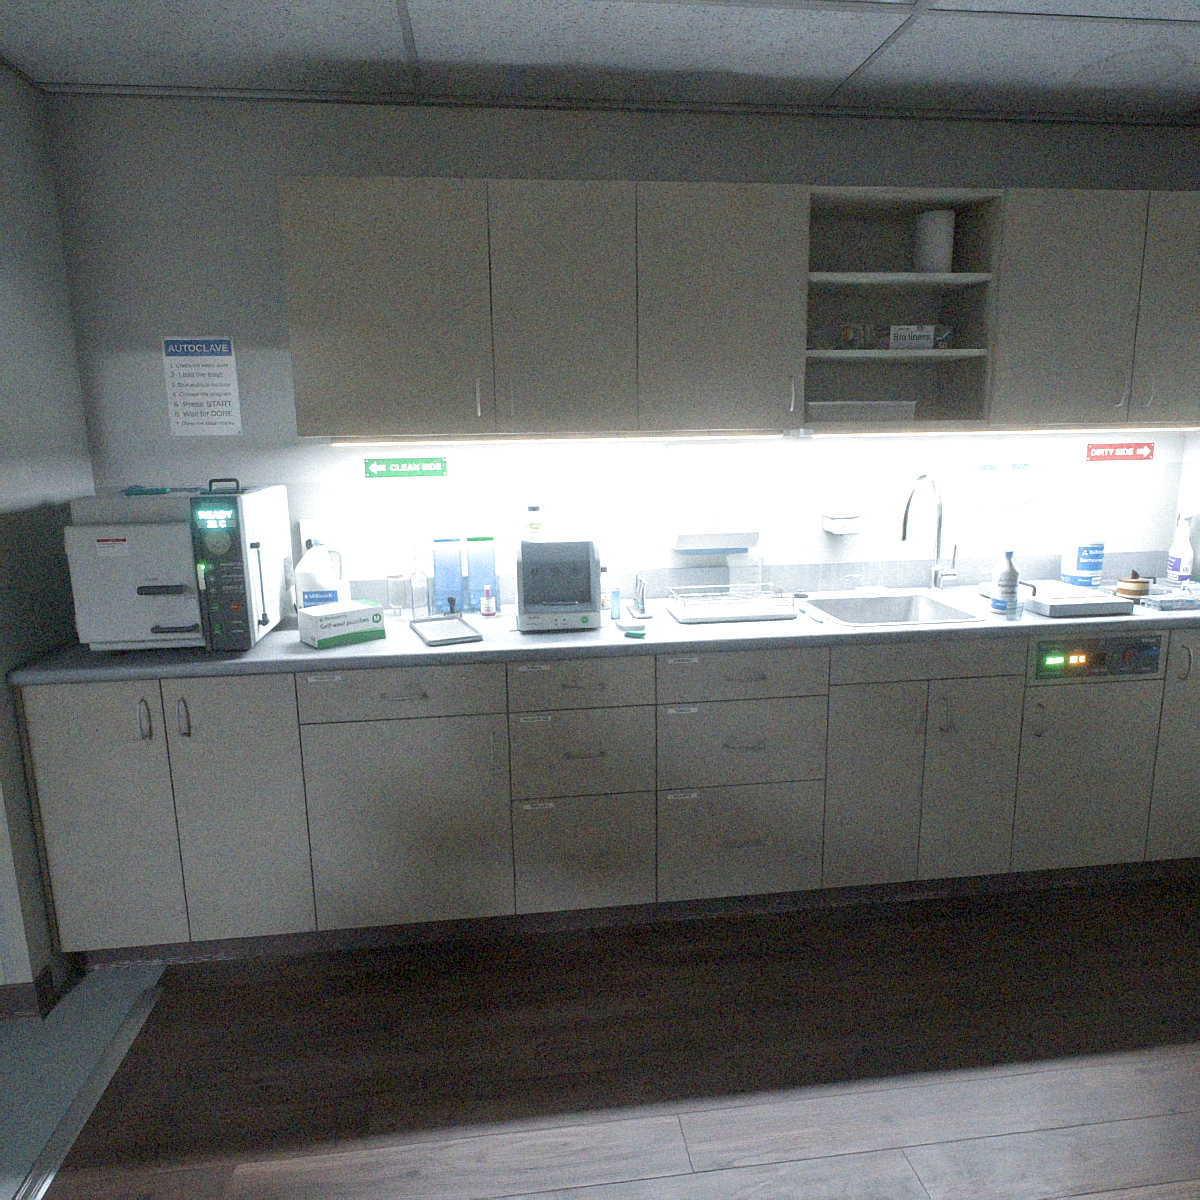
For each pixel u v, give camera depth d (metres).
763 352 2.471
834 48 2.213
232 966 2.391
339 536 2.747
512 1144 1.777
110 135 2.454
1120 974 2.290
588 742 2.354
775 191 2.391
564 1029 2.116
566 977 2.318
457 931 2.491
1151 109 2.683
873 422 2.571
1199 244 2.573
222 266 2.555
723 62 2.286
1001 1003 2.184
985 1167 1.702
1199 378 2.655
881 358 2.655
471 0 1.936
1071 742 2.544
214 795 2.251
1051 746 2.538
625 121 2.619
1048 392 2.602
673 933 2.512
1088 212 2.512
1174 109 2.687
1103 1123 1.804
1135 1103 1.856
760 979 2.295
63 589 2.414
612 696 2.337
